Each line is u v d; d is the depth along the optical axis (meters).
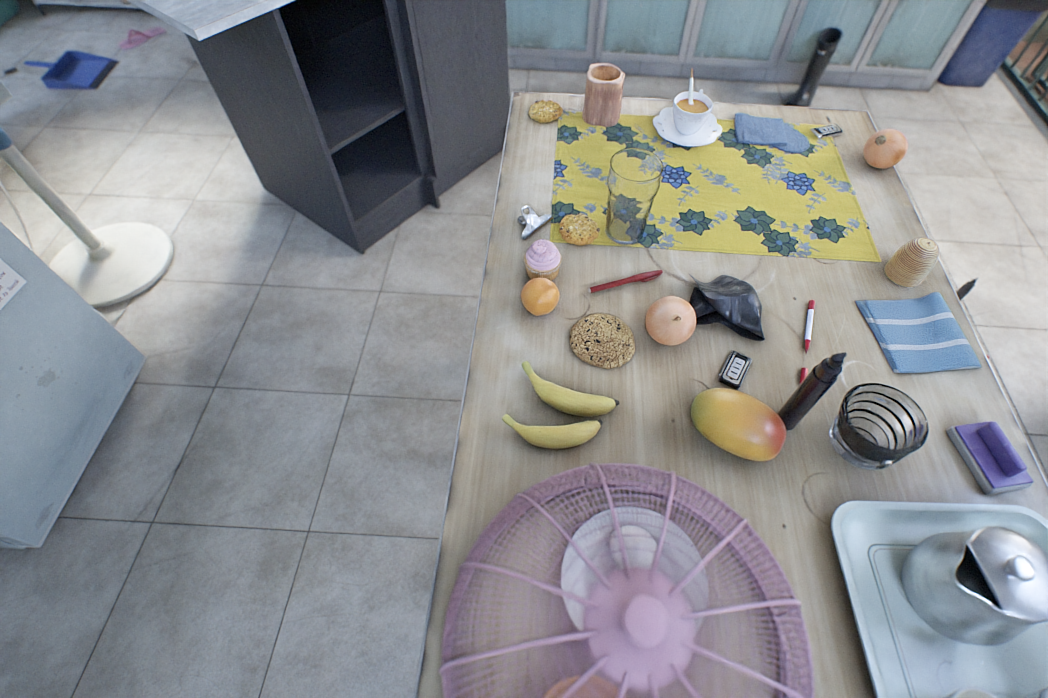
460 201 2.126
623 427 0.769
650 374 0.820
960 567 0.666
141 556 1.365
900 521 0.697
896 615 0.638
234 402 1.611
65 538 1.385
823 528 0.696
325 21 1.971
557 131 1.154
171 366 1.676
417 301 1.841
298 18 1.888
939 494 0.726
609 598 0.490
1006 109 2.587
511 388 0.801
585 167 1.090
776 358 0.842
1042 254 2.043
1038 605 0.540
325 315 1.799
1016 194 2.235
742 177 1.084
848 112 1.224
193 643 1.261
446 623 0.545
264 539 1.394
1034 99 2.594
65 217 1.692
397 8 1.534
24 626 1.273
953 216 2.149
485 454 0.742
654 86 2.620
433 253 1.967
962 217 2.147
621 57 2.576
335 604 1.314
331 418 1.589
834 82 2.640
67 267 1.828
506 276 0.923
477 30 1.795
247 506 1.440
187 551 1.374
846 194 1.064
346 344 1.736
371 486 1.478
